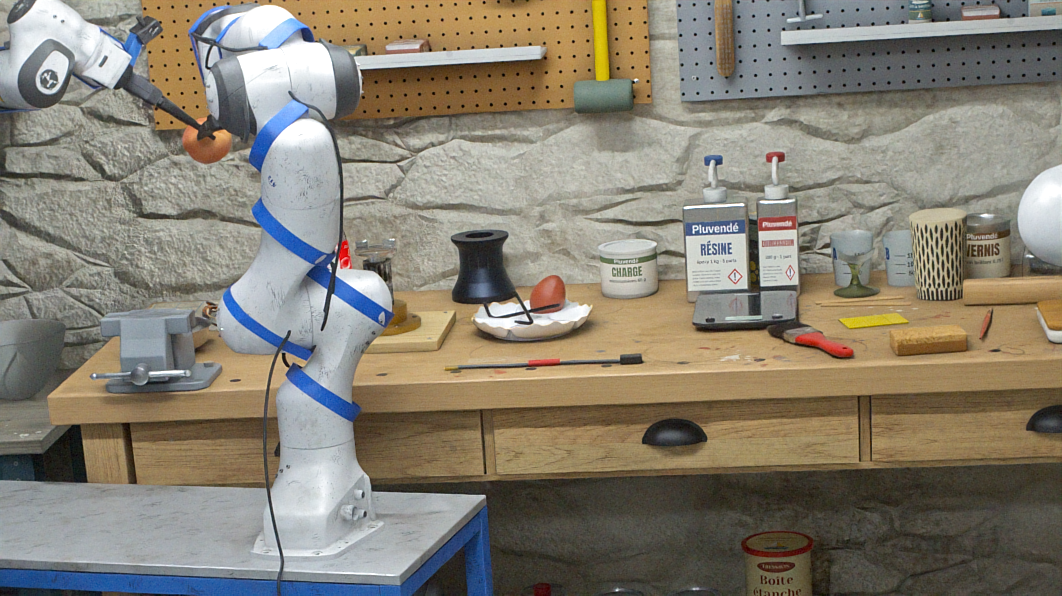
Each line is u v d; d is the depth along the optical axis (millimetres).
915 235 4138
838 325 4052
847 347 3842
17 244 4626
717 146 4396
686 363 3886
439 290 4536
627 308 4283
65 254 4621
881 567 4613
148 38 4093
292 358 4114
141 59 4480
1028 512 4541
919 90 4318
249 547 3667
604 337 4093
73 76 4507
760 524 4616
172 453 4055
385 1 4364
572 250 4492
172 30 4431
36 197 4592
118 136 4533
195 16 4417
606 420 3939
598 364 3922
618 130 4409
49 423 4306
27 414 4378
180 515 3848
